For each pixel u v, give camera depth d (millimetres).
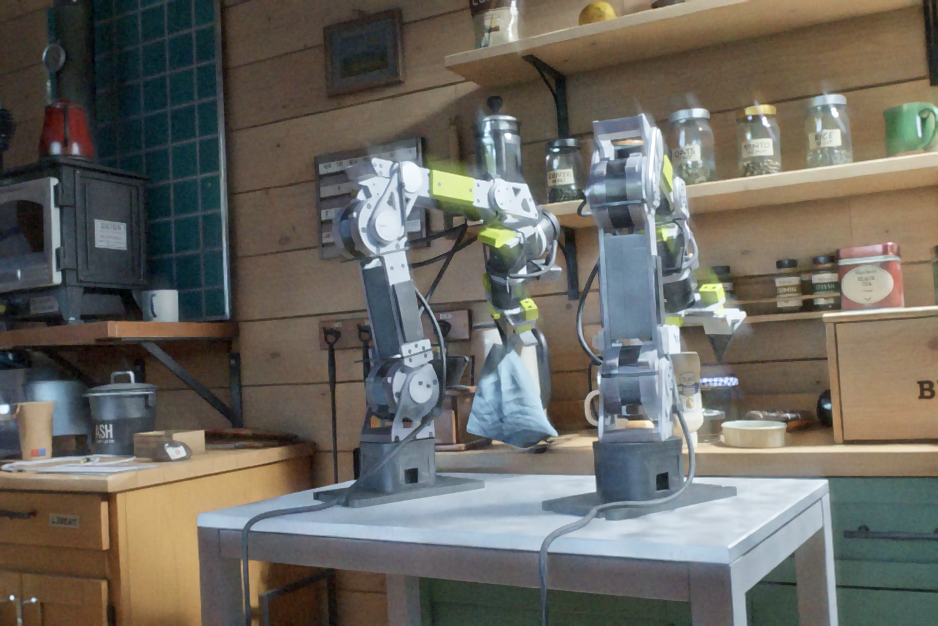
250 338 2372
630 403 1098
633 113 1915
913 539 1219
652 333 1114
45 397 2442
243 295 2386
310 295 2287
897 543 1257
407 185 1297
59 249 2155
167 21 2482
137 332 2089
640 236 1122
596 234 1947
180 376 2214
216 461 1959
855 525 1282
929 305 1653
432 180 1338
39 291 2241
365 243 1252
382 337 1313
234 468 2006
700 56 1853
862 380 1330
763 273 1788
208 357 2437
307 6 2310
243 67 2401
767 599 1327
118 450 2124
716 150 1834
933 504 1237
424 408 1292
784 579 1317
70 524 1767
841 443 1340
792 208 1765
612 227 1134
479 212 1441
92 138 2423
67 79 2398
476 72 1928
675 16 1667
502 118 1849
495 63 1875
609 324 1133
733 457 1336
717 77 1836
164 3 2488
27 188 2204
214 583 1189
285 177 2331
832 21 1729
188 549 1886
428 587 1585
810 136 1583
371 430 1315
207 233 2399
